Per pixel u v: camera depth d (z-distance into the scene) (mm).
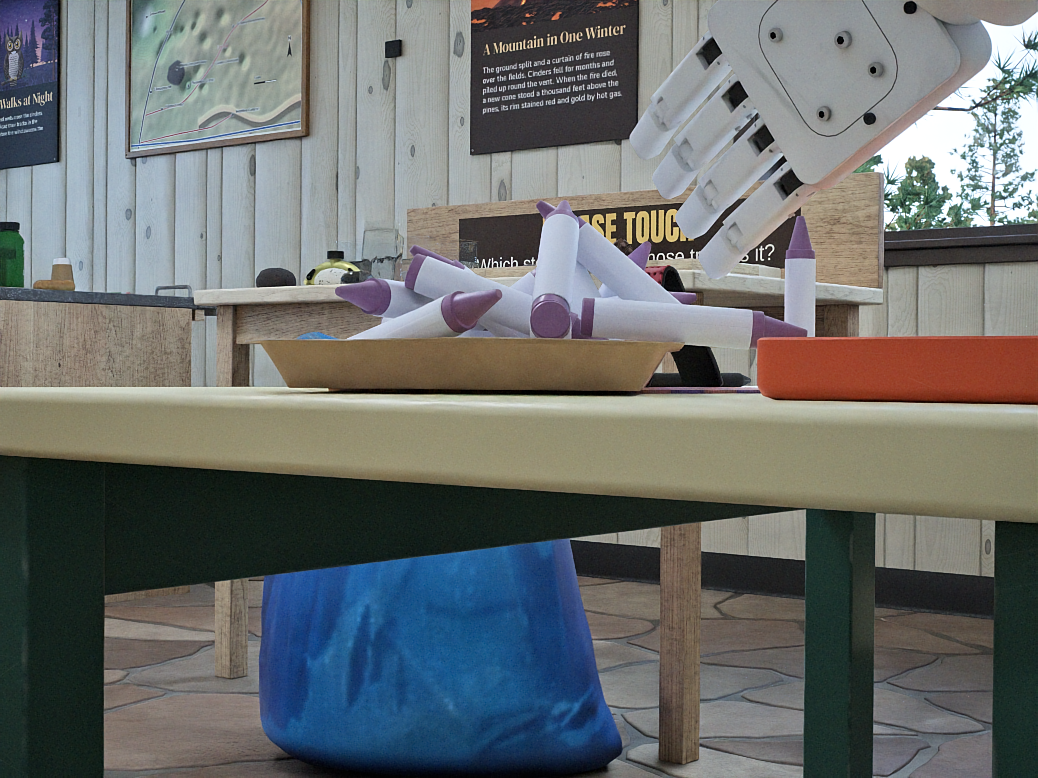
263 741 2472
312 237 5223
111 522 775
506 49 4692
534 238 3212
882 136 572
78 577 742
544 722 2198
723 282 2355
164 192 5696
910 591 3908
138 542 787
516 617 2189
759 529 4177
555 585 2242
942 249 3841
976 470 408
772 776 2280
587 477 485
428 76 4903
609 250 747
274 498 857
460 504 974
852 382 544
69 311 3836
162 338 4053
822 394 551
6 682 729
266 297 2858
